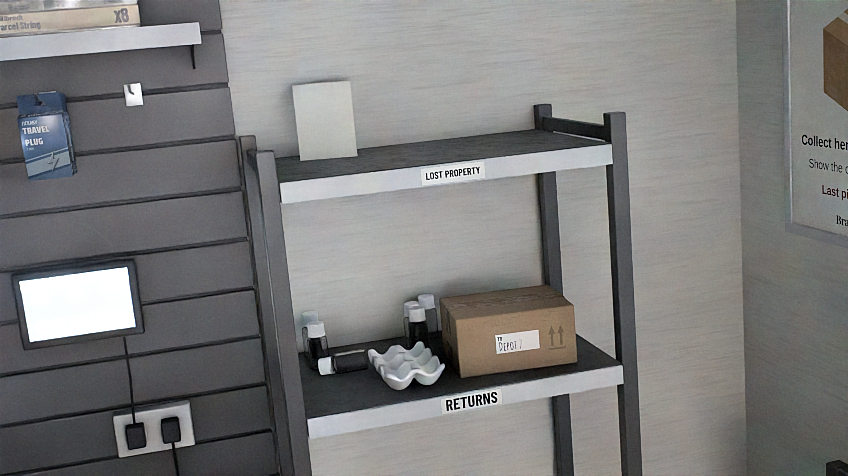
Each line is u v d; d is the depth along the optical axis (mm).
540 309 1809
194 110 1906
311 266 2037
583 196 2157
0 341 1891
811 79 1926
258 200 1947
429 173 1655
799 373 2118
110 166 1886
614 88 2132
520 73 2075
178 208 1930
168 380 1983
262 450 2055
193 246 1961
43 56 1667
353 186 1628
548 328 1817
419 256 2089
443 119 2051
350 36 1976
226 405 2020
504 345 1809
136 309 1901
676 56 2154
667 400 2296
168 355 1974
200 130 1915
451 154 1768
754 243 2220
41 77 1829
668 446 2318
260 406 2038
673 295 2253
